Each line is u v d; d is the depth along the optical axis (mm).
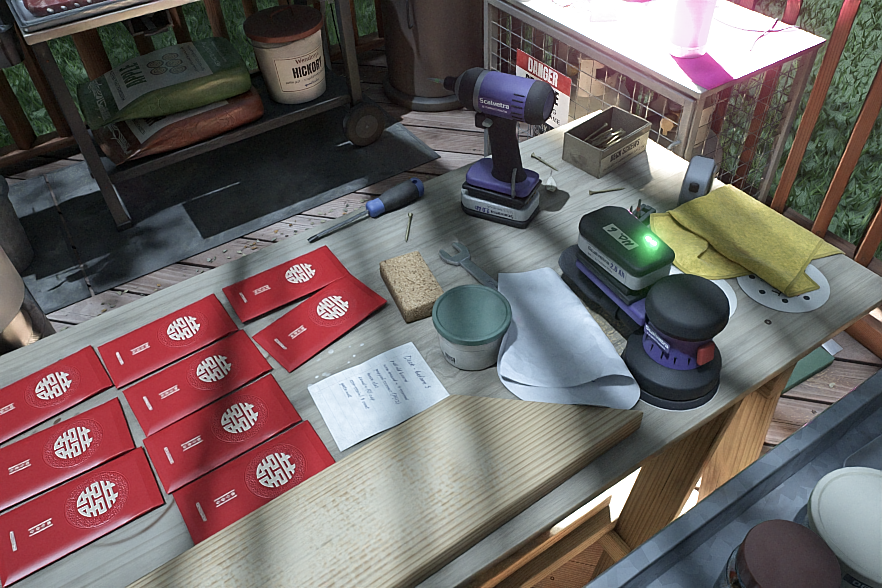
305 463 793
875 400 662
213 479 783
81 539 739
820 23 4659
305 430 826
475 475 737
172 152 2400
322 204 2463
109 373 908
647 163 1200
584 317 912
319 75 2585
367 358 911
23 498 779
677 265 1002
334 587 658
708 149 1953
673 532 565
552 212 1114
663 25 1822
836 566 474
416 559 674
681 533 564
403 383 874
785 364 874
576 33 1832
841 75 4178
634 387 840
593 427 773
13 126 2588
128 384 898
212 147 2430
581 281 933
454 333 845
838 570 472
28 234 2411
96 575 716
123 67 2399
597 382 863
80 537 740
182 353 925
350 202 2464
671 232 1051
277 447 810
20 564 721
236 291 1005
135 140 2328
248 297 992
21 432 851
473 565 706
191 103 2340
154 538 743
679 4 1618
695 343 775
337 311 961
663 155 1215
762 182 2037
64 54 4852
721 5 1895
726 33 1771
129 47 4925
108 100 2309
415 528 697
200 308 983
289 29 2425
